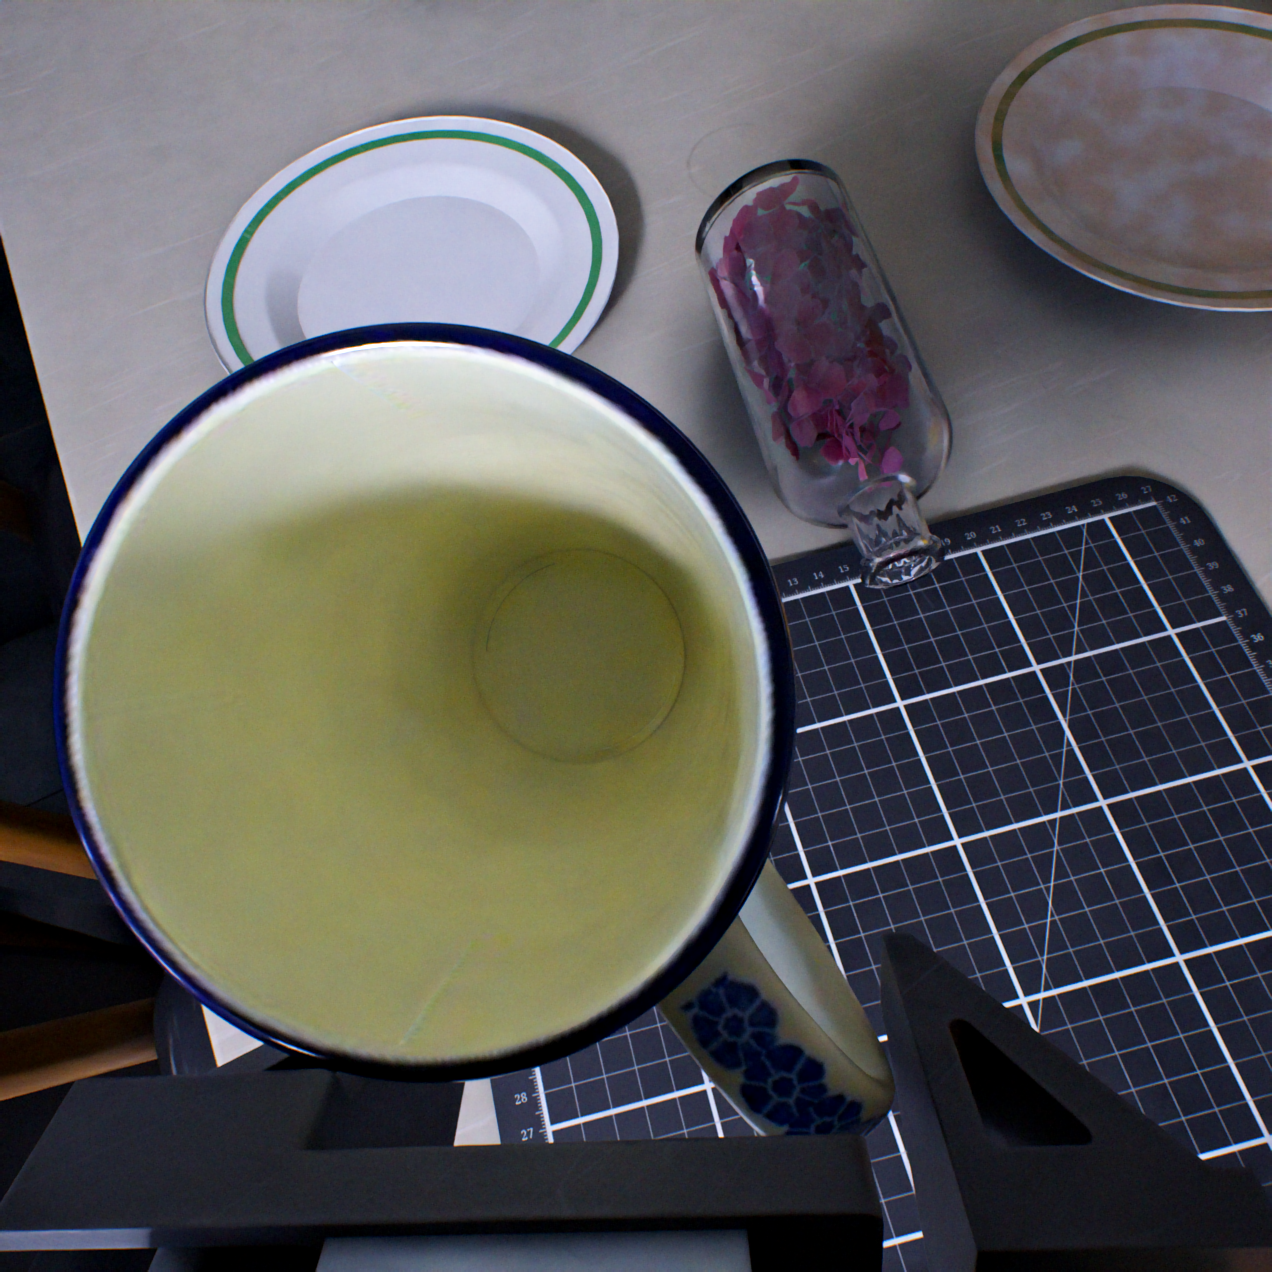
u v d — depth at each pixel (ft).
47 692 3.854
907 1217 0.800
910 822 0.940
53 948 2.381
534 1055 0.306
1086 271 1.155
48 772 3.700
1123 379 1.151
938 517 1.094
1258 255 1.195
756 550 0.293
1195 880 0.892
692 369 1.220
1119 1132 0.332
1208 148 1.282
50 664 3.909
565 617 0.758
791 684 0.293
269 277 1.308
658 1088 0.860
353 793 0.510
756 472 1.144
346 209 1.373
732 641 0.462
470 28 1.568
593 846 0.545
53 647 3.942
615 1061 0.873
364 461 0.425
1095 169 1.285
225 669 0.421
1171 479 1.087
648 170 1.384
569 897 0.464
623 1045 0.878
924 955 0.419
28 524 2.481
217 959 0.331
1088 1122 0.337
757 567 0.292
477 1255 0.258
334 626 0.528
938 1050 0.373
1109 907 0.889
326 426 0.367
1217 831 0.909
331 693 0.529
